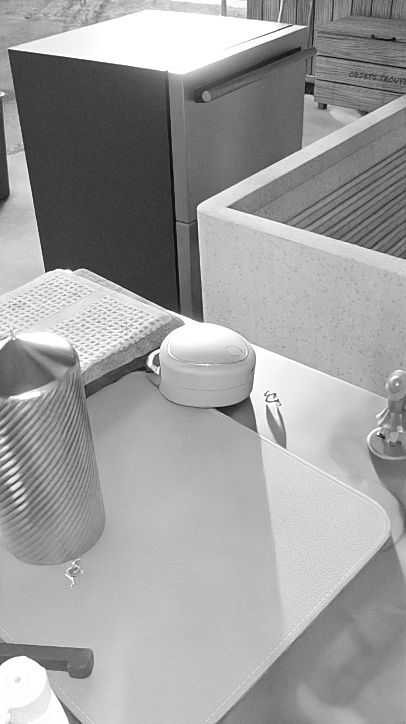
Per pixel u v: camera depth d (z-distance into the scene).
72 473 0.415
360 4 4.069
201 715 0.366
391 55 3.670
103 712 0.369
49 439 0.392
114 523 0.474
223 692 0.376
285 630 0.406
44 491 0.410
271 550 0.453
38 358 0.384
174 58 1.690
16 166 3.474
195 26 1.999
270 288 0.894
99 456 0.527
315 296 0.855
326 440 0.542
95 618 0.415
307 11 4.289
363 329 0.834
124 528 0.471
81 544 0.448
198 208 0.919
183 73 1.581
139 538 0.463
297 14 4.339
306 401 0.581
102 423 0.557
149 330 0.624
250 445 0.532
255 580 0.434
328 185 1.098
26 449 0.390
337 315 0.848
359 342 0.848
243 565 0.444
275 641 0.400
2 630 0.410
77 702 0.374
